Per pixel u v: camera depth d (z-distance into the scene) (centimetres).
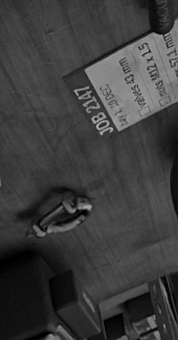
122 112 61.6
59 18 49.5
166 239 90.4
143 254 92.3
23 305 76.6
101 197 74.7
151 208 81.0
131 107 61.4
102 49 53.8
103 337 196.4
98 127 62.4
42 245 80.1
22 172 65.3
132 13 51.5
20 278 77.7
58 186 69.7
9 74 52.9
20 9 47.6
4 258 79.8
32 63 52.6
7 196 68.2
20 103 56.3
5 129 58.7
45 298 76.5
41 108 57.8
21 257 79.0
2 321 76.6
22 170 65.0
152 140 67.9
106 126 62.7
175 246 93.5
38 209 72.4
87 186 71.6
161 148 69.8
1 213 70.7
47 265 82.0
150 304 214.6
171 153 71.4
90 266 90.0
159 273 100.4
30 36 50.1
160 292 201.7
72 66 54.4
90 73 55.4
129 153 68.6
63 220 76.4
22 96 55.6
